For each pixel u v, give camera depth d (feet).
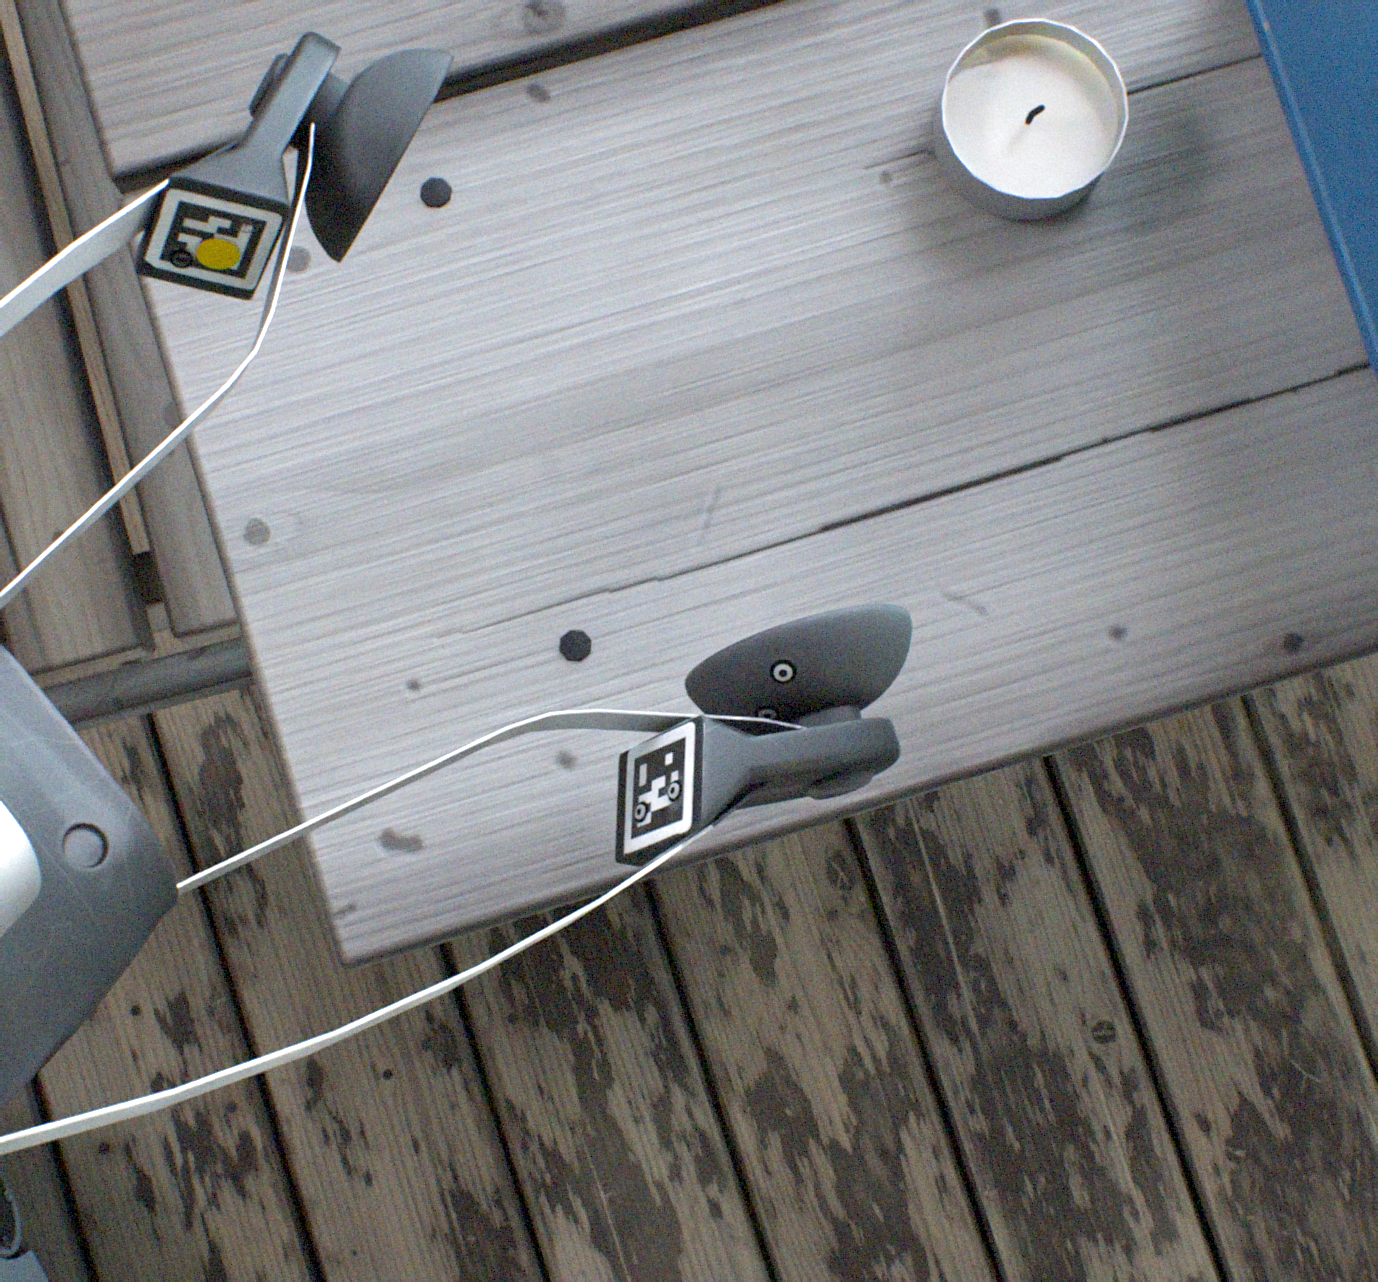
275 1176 3.837
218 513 1.438
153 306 1.452
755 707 1.150
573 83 1.471
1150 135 1.474
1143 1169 3.860
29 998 0.894
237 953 3.874
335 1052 3.858
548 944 3.885
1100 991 3.891
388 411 1.446
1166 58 1.479
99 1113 0.908
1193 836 3.921
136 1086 3.850
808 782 1.156
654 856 1.119
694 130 1.469
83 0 1.478
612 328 1.454
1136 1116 3.869
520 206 1.462
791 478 1.446
